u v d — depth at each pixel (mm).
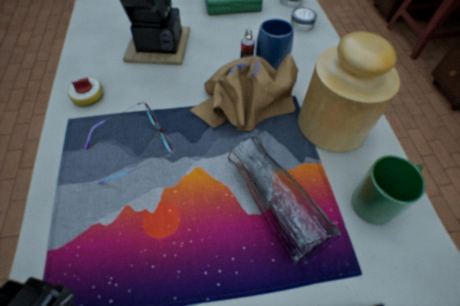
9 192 1350
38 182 532
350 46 449
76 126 602
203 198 518
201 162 558
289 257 466
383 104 472
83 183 532
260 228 491
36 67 1818
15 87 1722
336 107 487
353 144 556
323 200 520
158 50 704
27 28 2038
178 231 486
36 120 1585
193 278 447
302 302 432
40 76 1774
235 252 469
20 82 1745
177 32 701
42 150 570
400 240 482
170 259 462
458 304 433
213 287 441
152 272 451
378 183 522
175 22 673
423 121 1616
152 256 464
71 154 564
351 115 487
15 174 1403
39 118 1593
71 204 509
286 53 651
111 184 531
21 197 1338
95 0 862
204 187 530
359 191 481
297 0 833
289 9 841
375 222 486
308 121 560
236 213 505
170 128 602
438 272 455
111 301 427
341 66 489
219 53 731
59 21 2089
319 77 487
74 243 473
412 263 462
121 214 501
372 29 2075
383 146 585
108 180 536
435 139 1551
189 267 456
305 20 763
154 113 622
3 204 1317
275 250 472
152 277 447
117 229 487
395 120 1616
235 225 493
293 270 456
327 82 480
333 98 479
